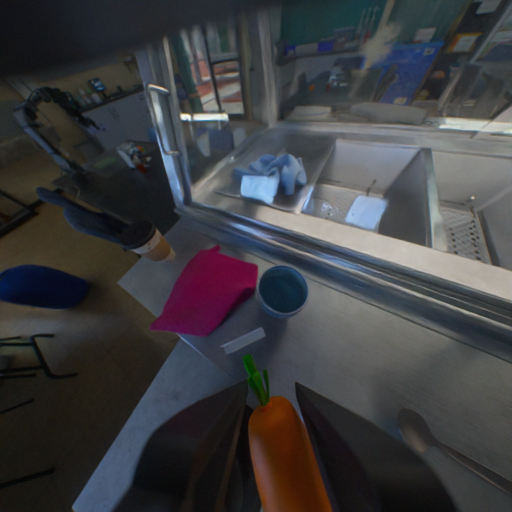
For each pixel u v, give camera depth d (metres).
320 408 0.066
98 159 1.345
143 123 3.146
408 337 0.236
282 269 0.252
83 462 0.793
